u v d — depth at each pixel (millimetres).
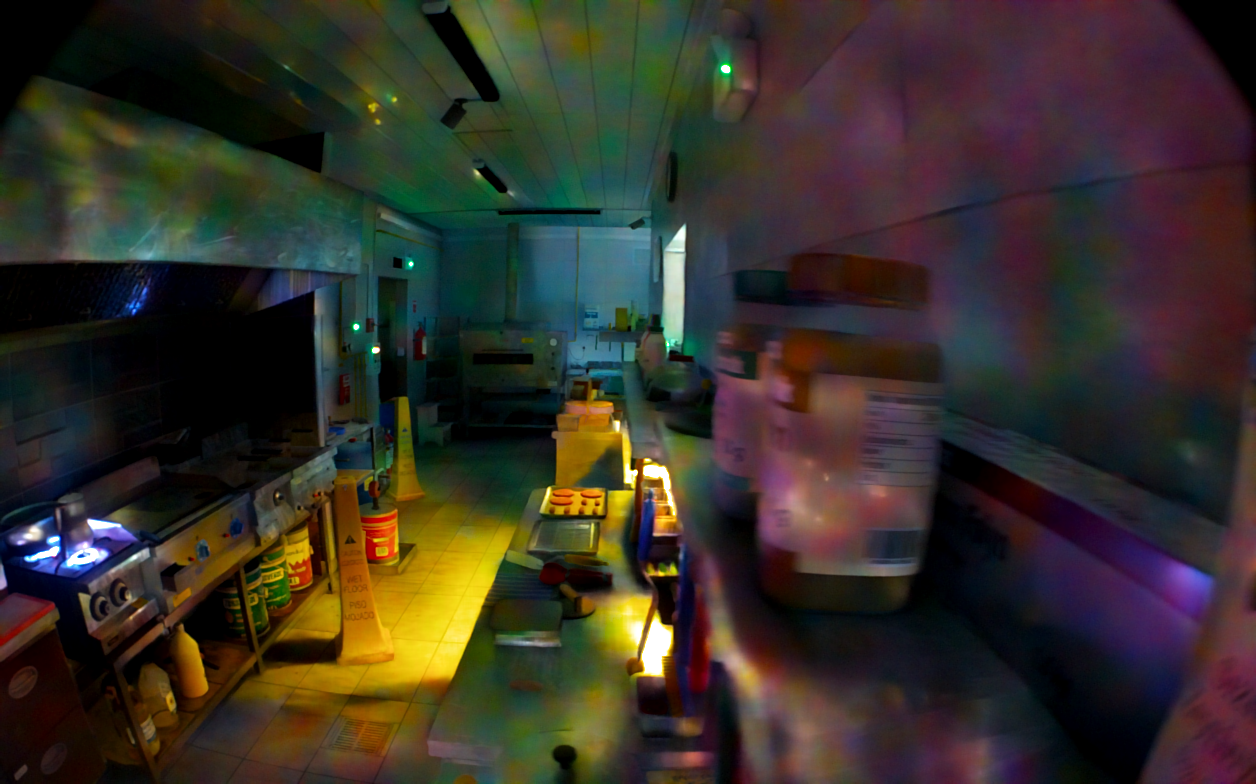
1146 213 263
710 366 2079
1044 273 384
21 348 1691
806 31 886
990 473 290
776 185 1175
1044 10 303
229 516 2614
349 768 2255
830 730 224
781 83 1079
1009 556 269
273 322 3669
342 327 5632
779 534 315
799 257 301
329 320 5317
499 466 7200
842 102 769
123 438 2623
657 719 1235
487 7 1957
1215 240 210
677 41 2333
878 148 669
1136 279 284
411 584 4045
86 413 2295
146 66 1725
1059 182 347
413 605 3753
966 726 218
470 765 1134
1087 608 206
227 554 2550
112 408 2507
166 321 2803
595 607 1822
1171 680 151
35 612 1374
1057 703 218
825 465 296
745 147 1456
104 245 1365
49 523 1672
